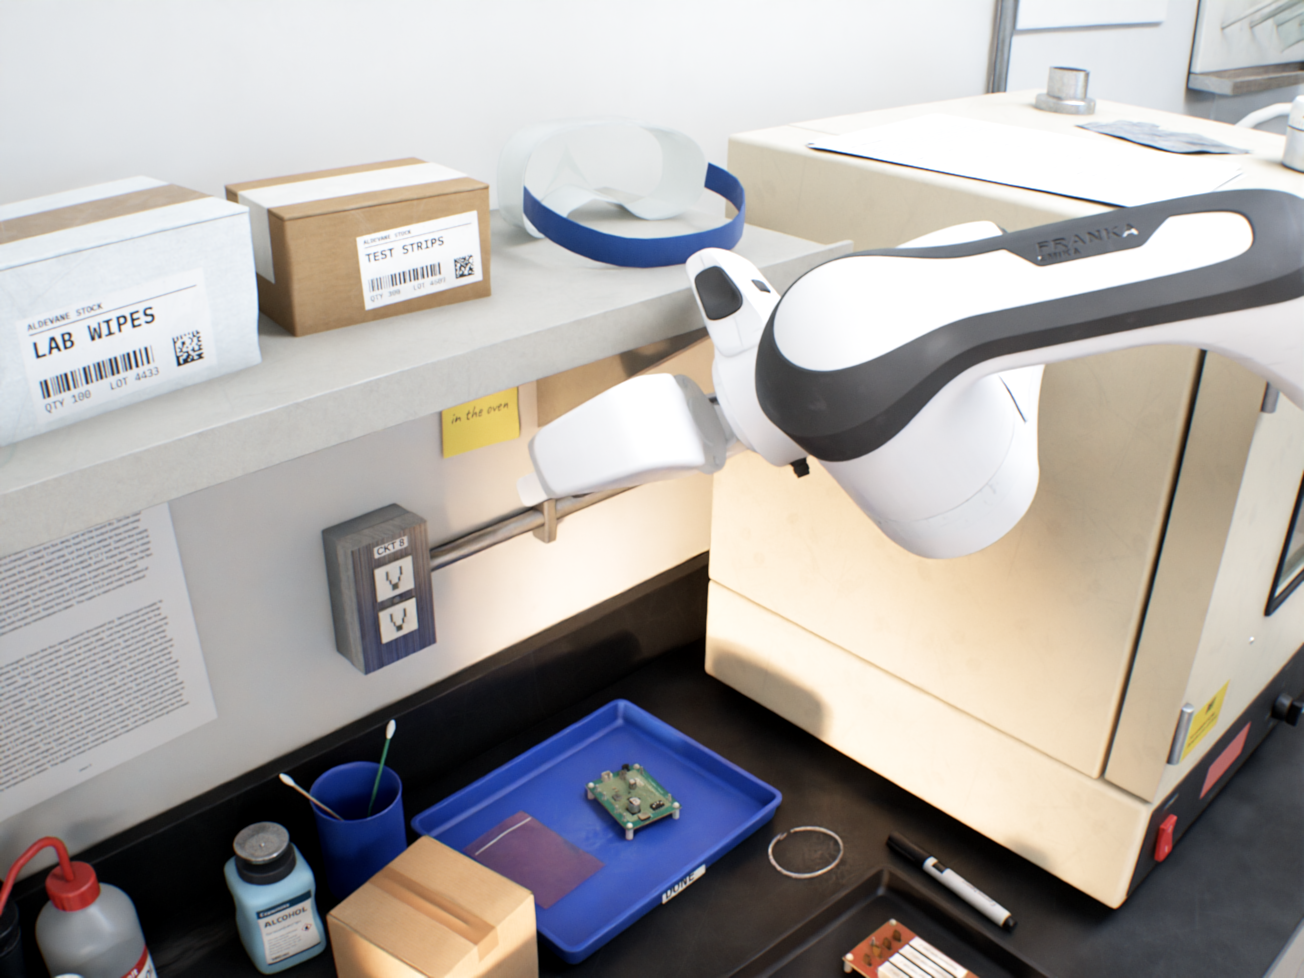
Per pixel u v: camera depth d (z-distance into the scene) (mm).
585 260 823
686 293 751
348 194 695
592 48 963
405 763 1065
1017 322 503
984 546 616
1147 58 1647
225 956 904
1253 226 478
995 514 600
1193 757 926
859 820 1065
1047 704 926
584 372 991
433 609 995
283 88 791
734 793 1089
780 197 961
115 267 565
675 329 755
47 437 559
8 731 800
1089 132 1057
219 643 910
